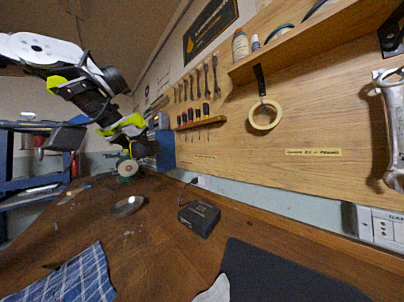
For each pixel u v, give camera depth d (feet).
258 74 0.993
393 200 0.584
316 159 0.838
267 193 1.181
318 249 0.782
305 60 0.876
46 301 0.559
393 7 0.497
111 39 3.231
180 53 2.466
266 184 1.113
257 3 1.219
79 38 3.076
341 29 0.614
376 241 0.611
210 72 1.676
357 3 0.484
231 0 1.474
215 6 1.692
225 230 1.068
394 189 0.542
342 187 0.734
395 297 0.493
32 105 3.392
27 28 2.634
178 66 2.523
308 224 0.907
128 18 2.717
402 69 0.519
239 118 1.338
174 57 2.667
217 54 1.572
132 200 1.687
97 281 0.655
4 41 0.411
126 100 5.907
